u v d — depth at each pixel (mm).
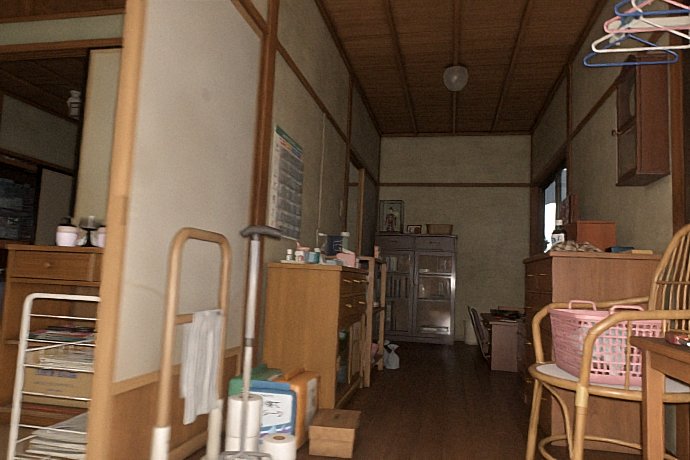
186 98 1769
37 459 1750
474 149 6129
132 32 1494
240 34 2199
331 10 3493
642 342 1271
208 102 1928
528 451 1897
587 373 1493
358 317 3041
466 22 3574
